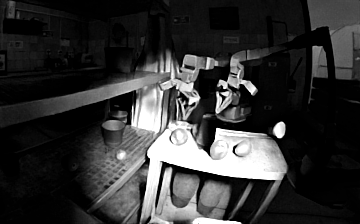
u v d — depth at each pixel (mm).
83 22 3754
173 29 2620
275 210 416
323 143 120
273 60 1306
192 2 2354
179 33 2559
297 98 1268
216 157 407
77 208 168
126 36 3237
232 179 978
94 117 2854
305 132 993
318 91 869
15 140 1811
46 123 2478
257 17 1689
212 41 2217
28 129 2189
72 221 144
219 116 785
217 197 665
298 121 1217
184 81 493
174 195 871
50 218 144
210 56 2257
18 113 229
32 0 673
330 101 124
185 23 2470
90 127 1007
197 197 904
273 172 252
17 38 2520
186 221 701
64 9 829
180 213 788
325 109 663
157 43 1031
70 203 176
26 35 2653
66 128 2339
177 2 2520
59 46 3261
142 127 1084
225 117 755
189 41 2461
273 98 1312
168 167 779
